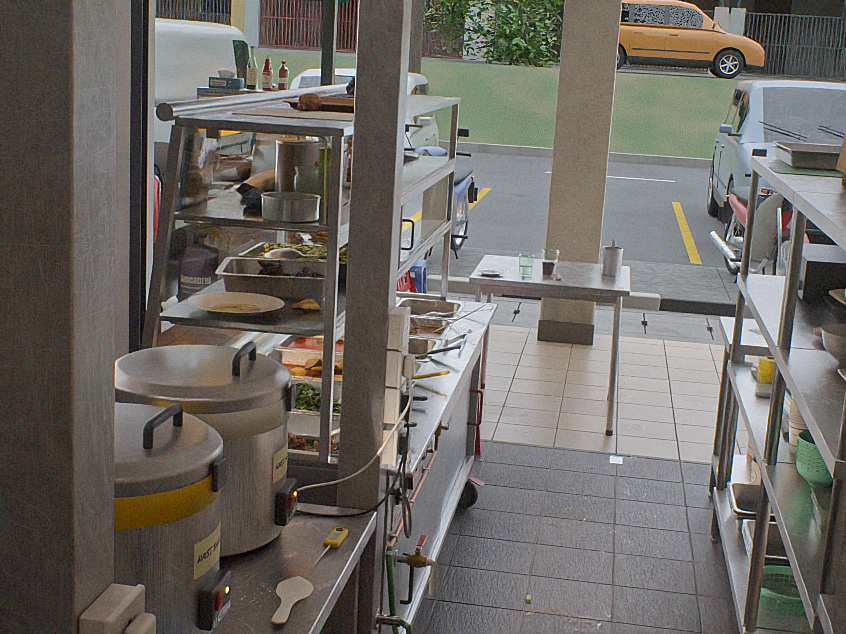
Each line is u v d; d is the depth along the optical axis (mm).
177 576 2085
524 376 7240
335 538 2667
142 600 1272
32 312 1135
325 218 2947
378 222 2752
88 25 1108
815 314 4007
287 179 3316
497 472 5579
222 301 3219
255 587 2447
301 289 3322
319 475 3048
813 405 2933
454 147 4910
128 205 6027
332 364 2989
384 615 2996
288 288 3320
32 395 1152
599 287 6056
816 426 2773
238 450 2502
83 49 1102
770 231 9998
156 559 2049
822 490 3373
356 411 2850
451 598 4283
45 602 1194
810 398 2994
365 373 2828
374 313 2796
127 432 2142
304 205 2959
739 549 4285
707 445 6143
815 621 2604
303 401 3589
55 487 1168
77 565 1190
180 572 2088
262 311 3063
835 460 2533
